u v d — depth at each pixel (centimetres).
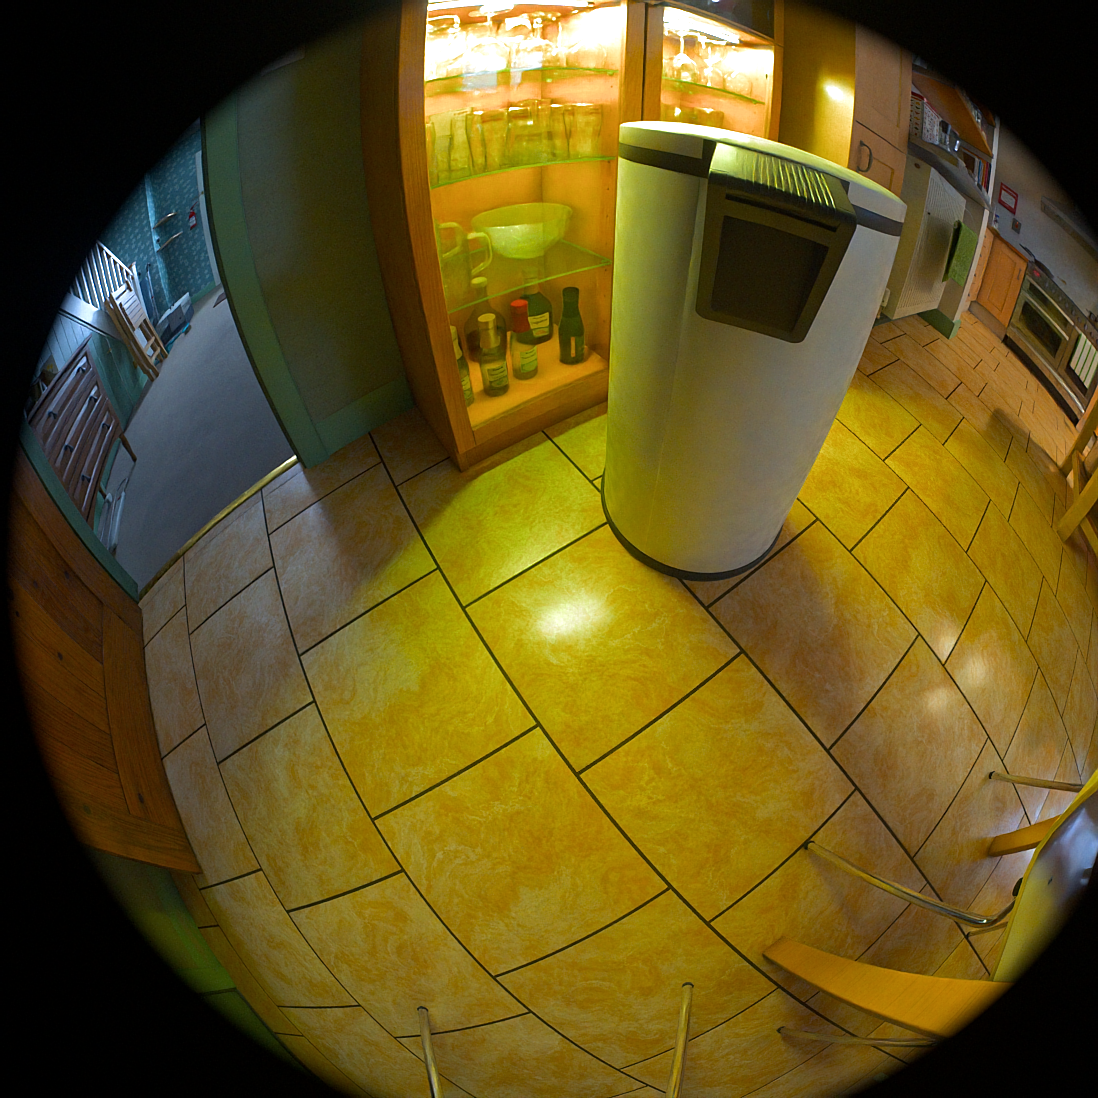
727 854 56.2
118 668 47.5
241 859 45.9
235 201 31.1
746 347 41.7
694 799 61.3
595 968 45.5
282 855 49.4
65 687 20.8
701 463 57.7
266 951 33.5
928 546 85.7
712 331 41.8
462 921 49.0
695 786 62.4
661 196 32.3
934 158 49.0
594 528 85.8
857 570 82.1
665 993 42.1
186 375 135.1
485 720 67.2
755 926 48.6
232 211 32.5
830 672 71.5
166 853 30.5
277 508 87.7
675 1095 11.7
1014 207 92.6
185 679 63.8
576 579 80.2
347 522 85.7
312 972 34.7
